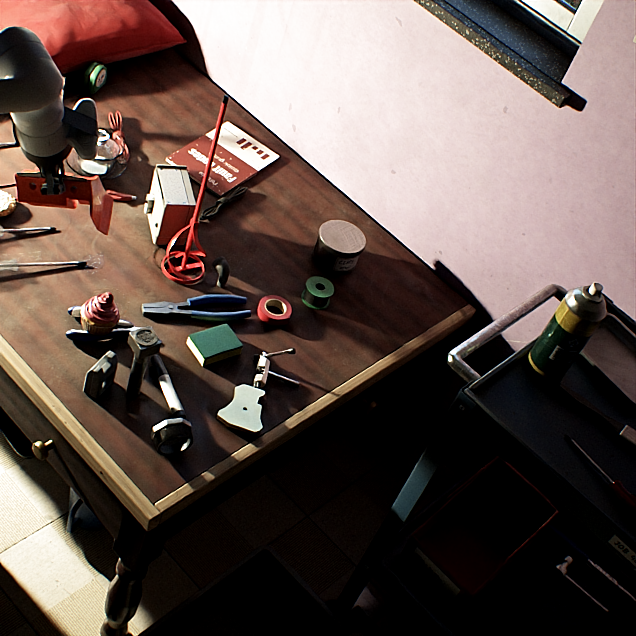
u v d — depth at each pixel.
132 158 2.131
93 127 1.459
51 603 1.984
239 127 2.302
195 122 2.271
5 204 1.915
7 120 2.105
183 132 2.235
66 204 1.632
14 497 2.115
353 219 2.191
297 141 2.288
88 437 1.639
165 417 1.707
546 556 2.002
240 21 2.265
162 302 1.865
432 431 2.353
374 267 2.105
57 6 2.201
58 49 2.156
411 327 2.014
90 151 1.448
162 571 2.092
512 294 2.036
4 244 1.872
